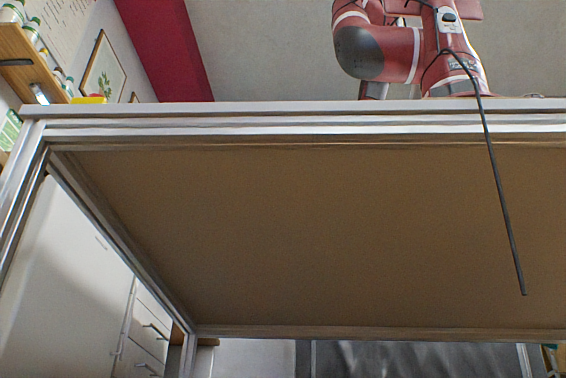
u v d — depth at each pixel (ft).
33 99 6.434
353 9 4.133
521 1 9.832
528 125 2.716
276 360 9.090
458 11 3.899
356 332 6.259
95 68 8.407
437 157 3.149
